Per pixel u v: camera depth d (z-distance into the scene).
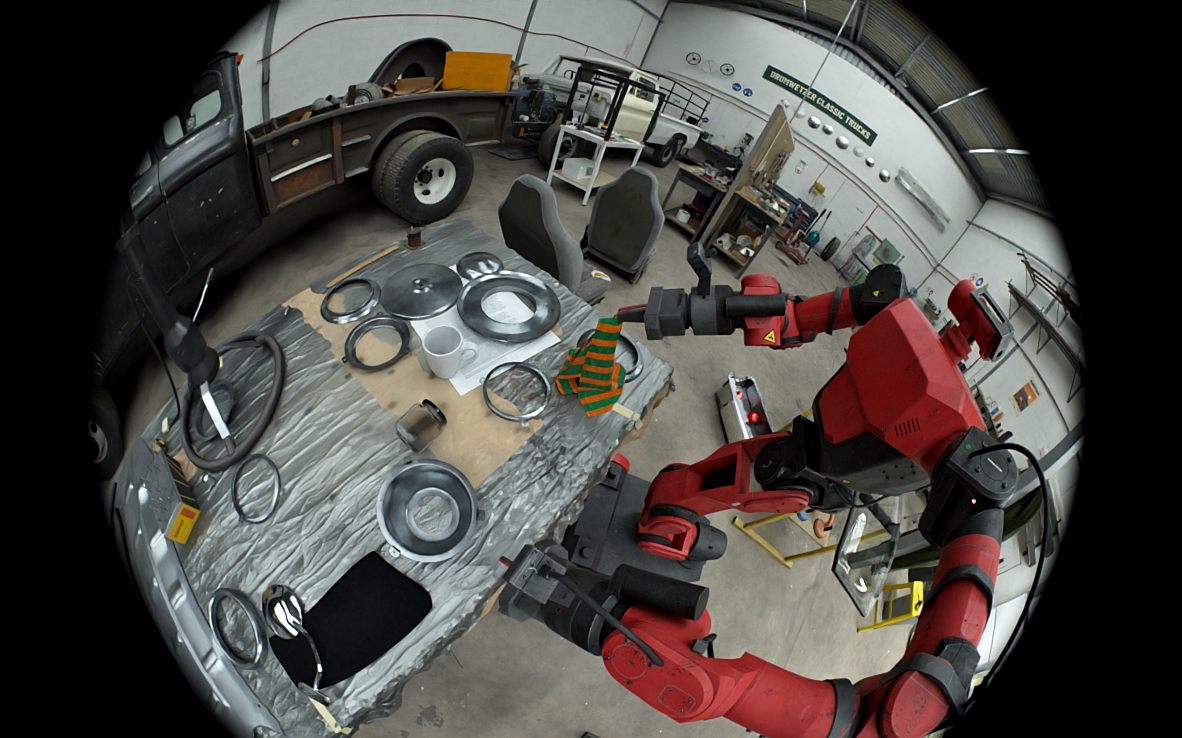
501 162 3.454
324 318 0.616
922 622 0.108
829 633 1.185
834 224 5.933
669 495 0.784
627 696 0.887
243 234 0.914
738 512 1.559
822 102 3.963
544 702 0.809
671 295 0.524
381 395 0.574
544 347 0.769
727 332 0.480
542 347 0.767
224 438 0.336
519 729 0.702
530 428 0.640
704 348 2.264
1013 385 1.338
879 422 0.300
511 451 0.600
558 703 0.818
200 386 0.295
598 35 4.163
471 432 0.597
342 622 0.309
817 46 2.795
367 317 0.663
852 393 0.383
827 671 1.010
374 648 0.306
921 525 0.225
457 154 1.900
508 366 0.707
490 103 1.976
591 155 4.694
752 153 2.226
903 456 0.274
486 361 0.697
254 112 1.129
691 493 0.748
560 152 3.403
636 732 0.771
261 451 0.402
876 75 2.324
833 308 0.510
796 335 0.607
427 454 0.543
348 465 0.474
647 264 2.570
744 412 1.735
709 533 1.075
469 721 0.671
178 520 0.182
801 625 1.209
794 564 1.443
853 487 0.406
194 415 0.324
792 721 0.100
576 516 0.614
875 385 0.327
